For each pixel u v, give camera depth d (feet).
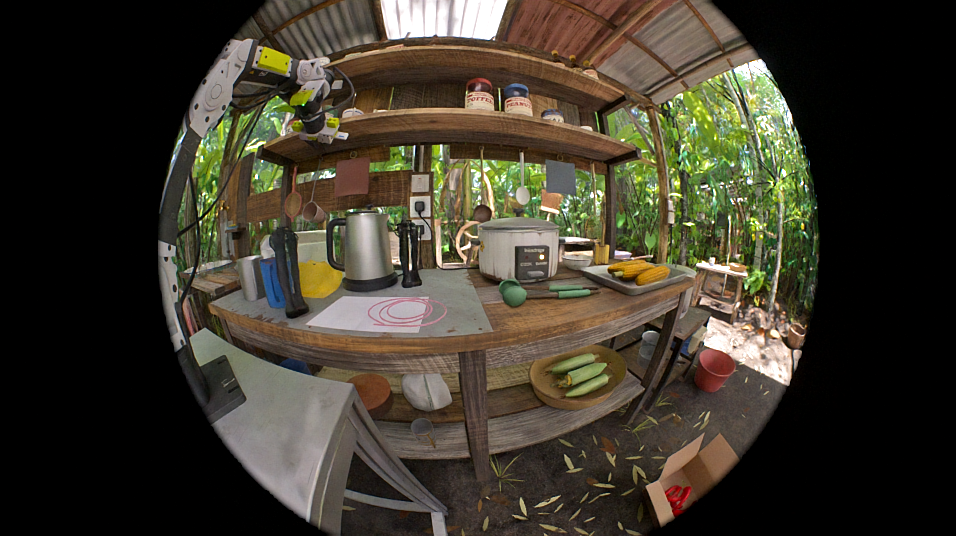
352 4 0.968
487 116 1.723
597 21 1.682
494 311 1.267
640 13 0.963
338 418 0.344
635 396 1.680
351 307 1.180
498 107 2.420
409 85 2.116
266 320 0.708
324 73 0.748
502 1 1.653
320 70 0.688
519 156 2.478
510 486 1.219
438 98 2.237
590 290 1.441
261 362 0.383
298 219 8.088
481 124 1.899
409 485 0.512
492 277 1.806
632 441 1.461
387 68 1.640
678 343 1.779
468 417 1.111
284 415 0.231
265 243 2.514
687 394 1.781
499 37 2.443
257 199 1.908
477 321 1.119
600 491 0.811
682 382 2.141
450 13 1.878
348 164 1.934
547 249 1.617
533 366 2.424
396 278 1.815
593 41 2.321
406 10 1.609
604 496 0.700
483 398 1.109
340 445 0.280
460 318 1.156
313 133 1.060
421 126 1.840
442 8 1.742
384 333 0.913
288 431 0.185
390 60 1.507
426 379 1.842
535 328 1.028
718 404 1.012
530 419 1.702
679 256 7.020
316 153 1.892
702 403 1.336
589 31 2.065
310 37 1.206
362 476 0.983
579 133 1.964
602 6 1.284
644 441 1.350
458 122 1.830
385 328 0.967
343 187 1.957
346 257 1.537
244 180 1.723
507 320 1.136
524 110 1.946
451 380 2.422
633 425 1.764
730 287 4.100
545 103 2.548
